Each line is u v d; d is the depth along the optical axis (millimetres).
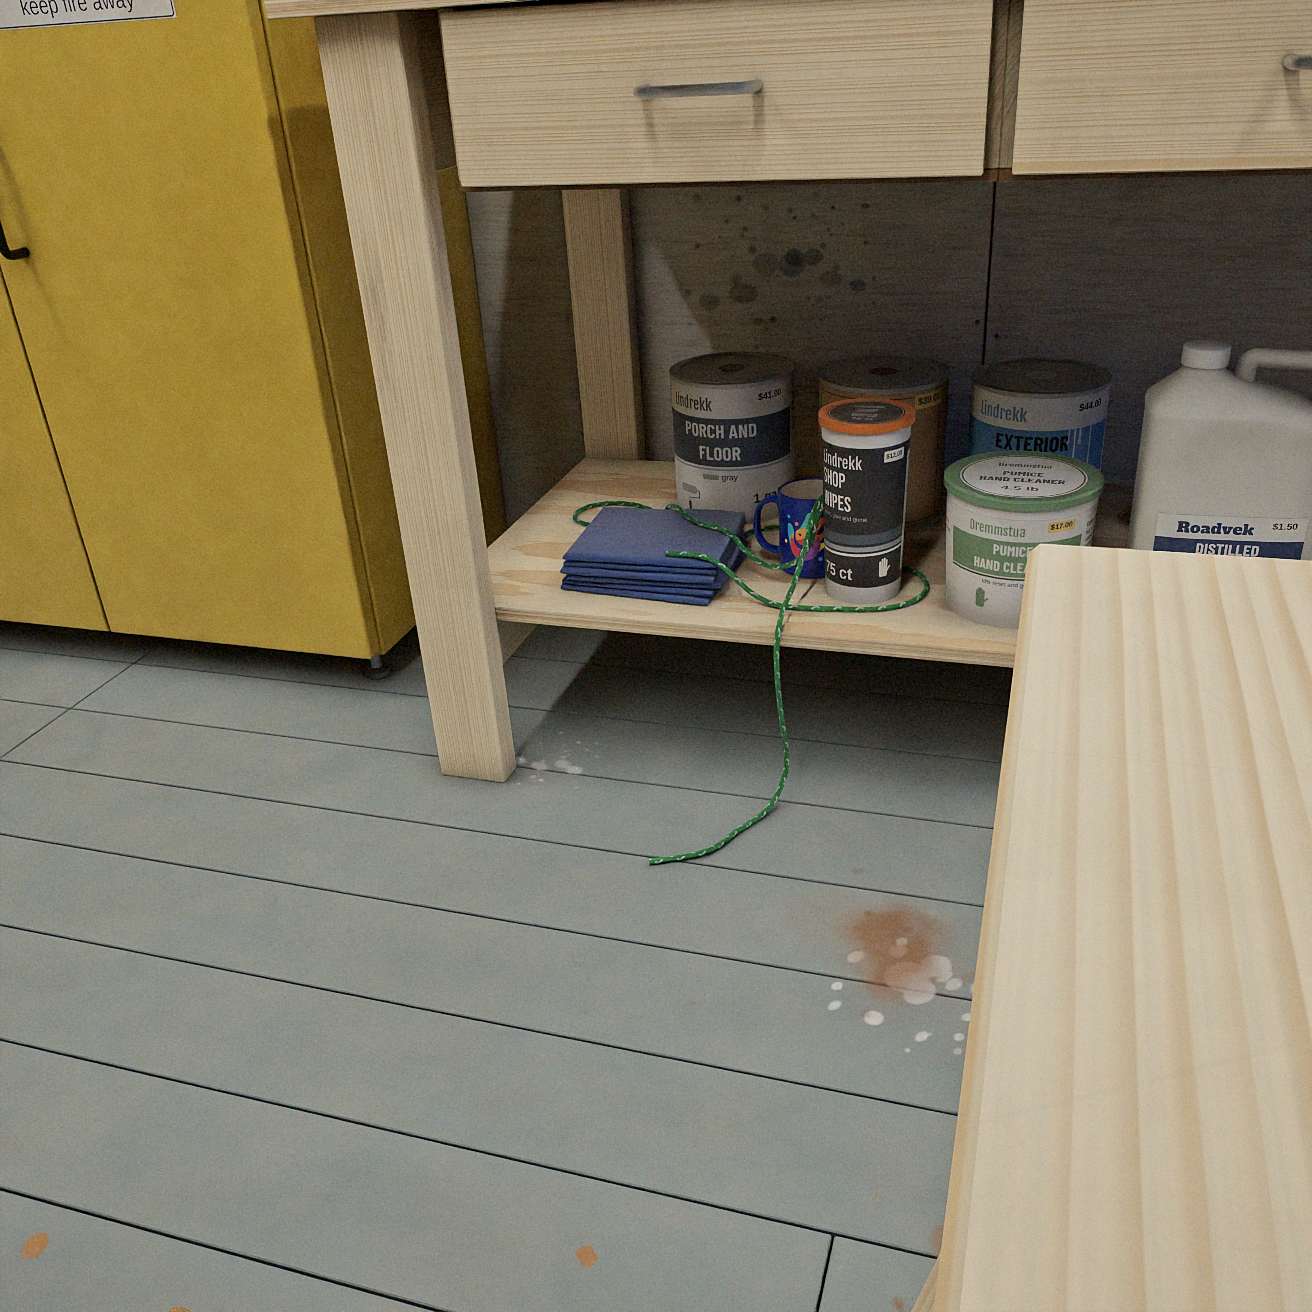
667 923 1278
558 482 1833
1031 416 1457
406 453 1348
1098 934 97
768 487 1630
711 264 1772
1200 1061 85
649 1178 1001
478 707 1486
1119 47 955
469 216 1849
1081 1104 83
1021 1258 73
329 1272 942
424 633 1458
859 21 1001
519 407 1974
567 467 1998
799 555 1435
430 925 1297
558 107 1106
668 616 1408
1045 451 1472
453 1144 1045
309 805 1513
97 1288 941
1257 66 933
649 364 1872
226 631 1757
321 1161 1035
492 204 1830
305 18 1420
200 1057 1148
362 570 1656
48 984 1250
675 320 1827
